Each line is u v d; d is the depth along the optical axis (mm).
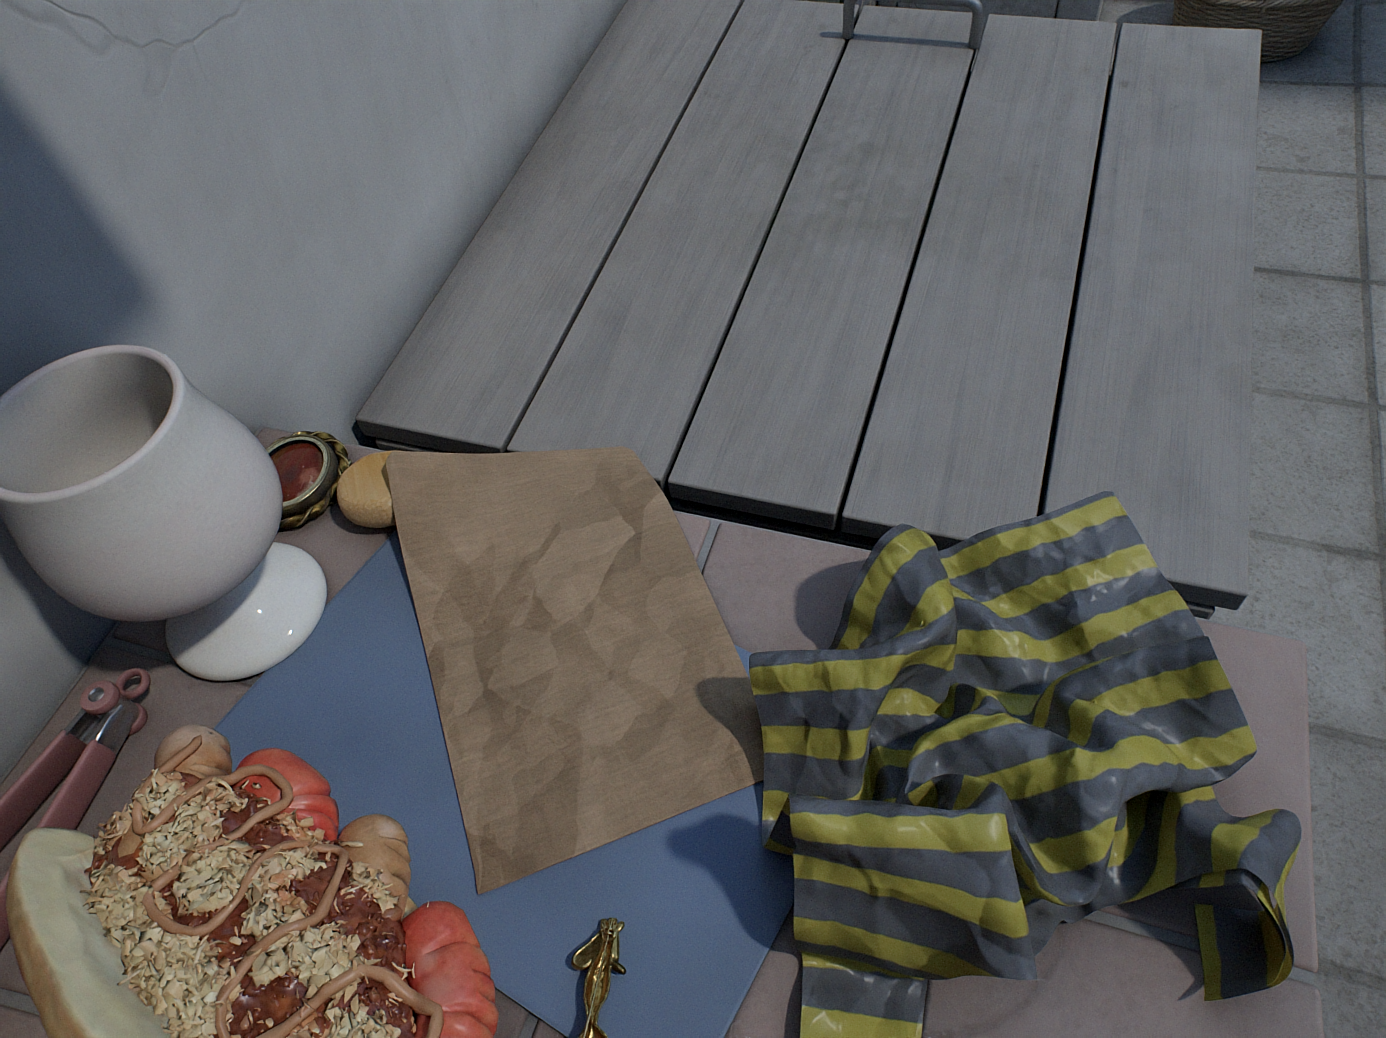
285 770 412
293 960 341
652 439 640
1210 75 811
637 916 409
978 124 801
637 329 700
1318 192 1911
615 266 741
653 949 401
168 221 506
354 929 358
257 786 406
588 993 389
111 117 464
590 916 411
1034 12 2195
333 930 350
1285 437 1589
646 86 873
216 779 396
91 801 462
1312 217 1873
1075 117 795
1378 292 1750
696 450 632
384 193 671
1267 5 2043
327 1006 338
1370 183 1912
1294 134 2015
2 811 440
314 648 496
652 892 414
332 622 504
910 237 731
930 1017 382
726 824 428
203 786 394
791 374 663
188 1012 332
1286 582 1441
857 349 671
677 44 908
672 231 758
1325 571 1446
